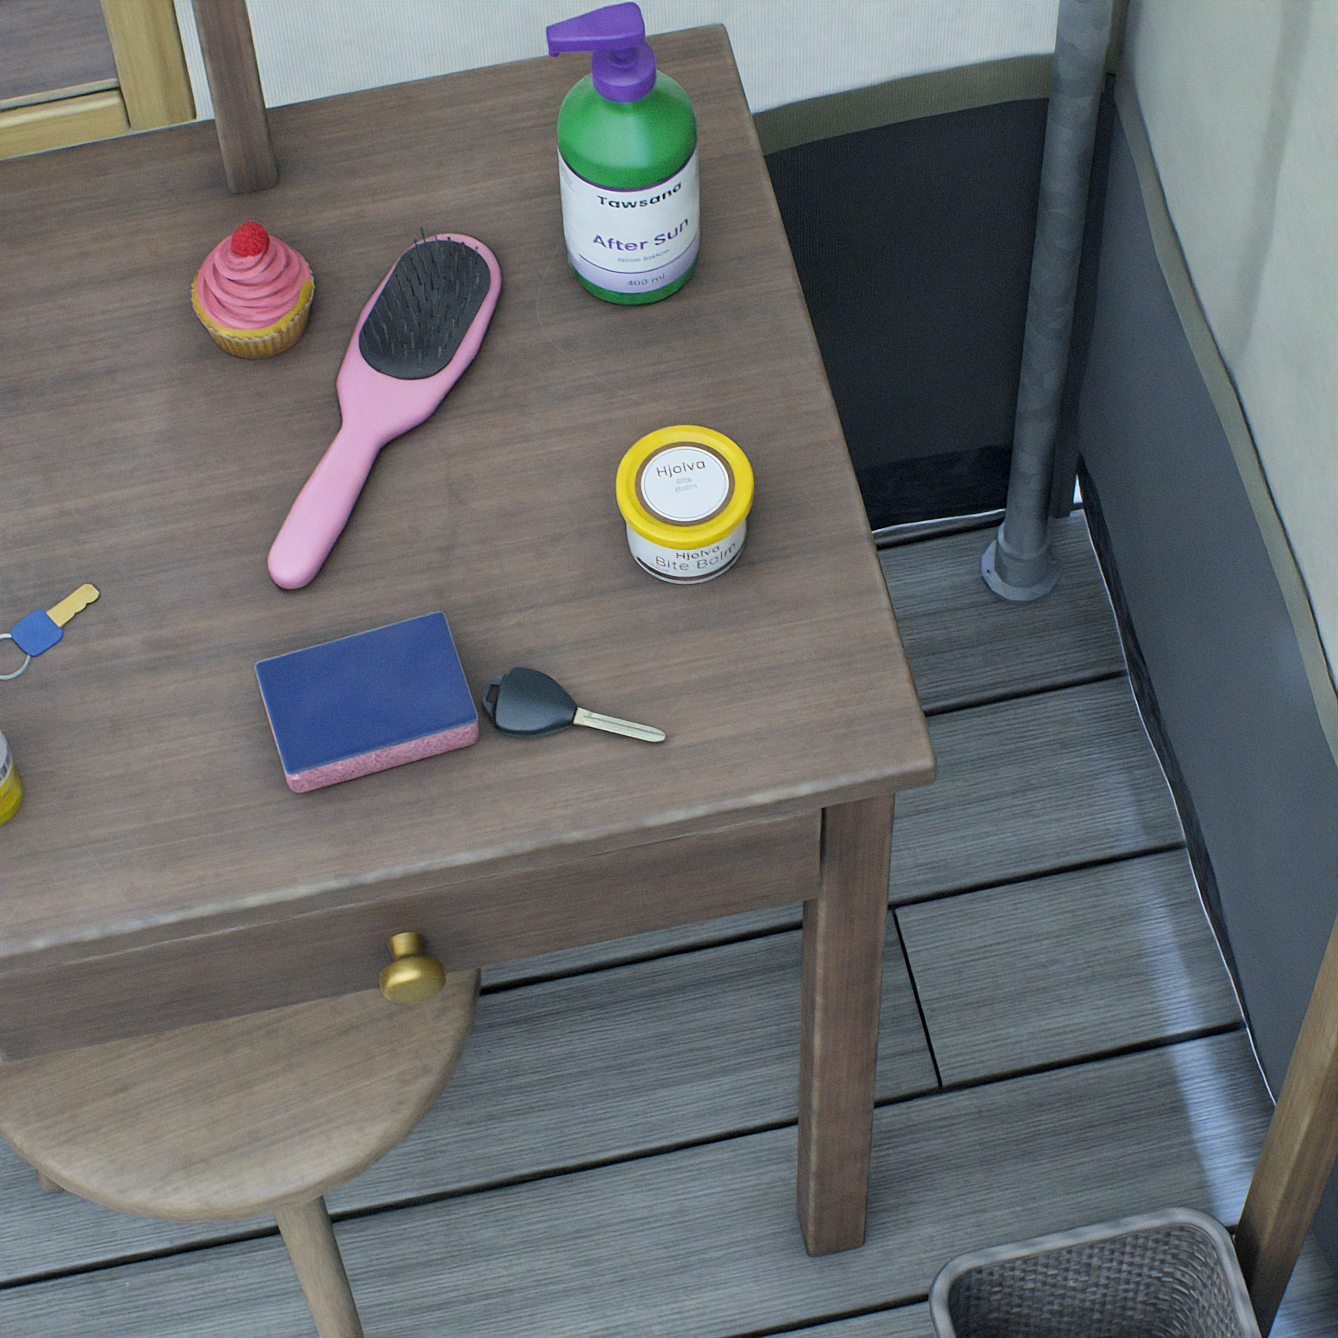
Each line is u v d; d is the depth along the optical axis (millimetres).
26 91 1990
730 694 1911
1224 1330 2326
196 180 2079
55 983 1897
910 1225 2558
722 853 1931
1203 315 2234
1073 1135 2587
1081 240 2426
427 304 2007
